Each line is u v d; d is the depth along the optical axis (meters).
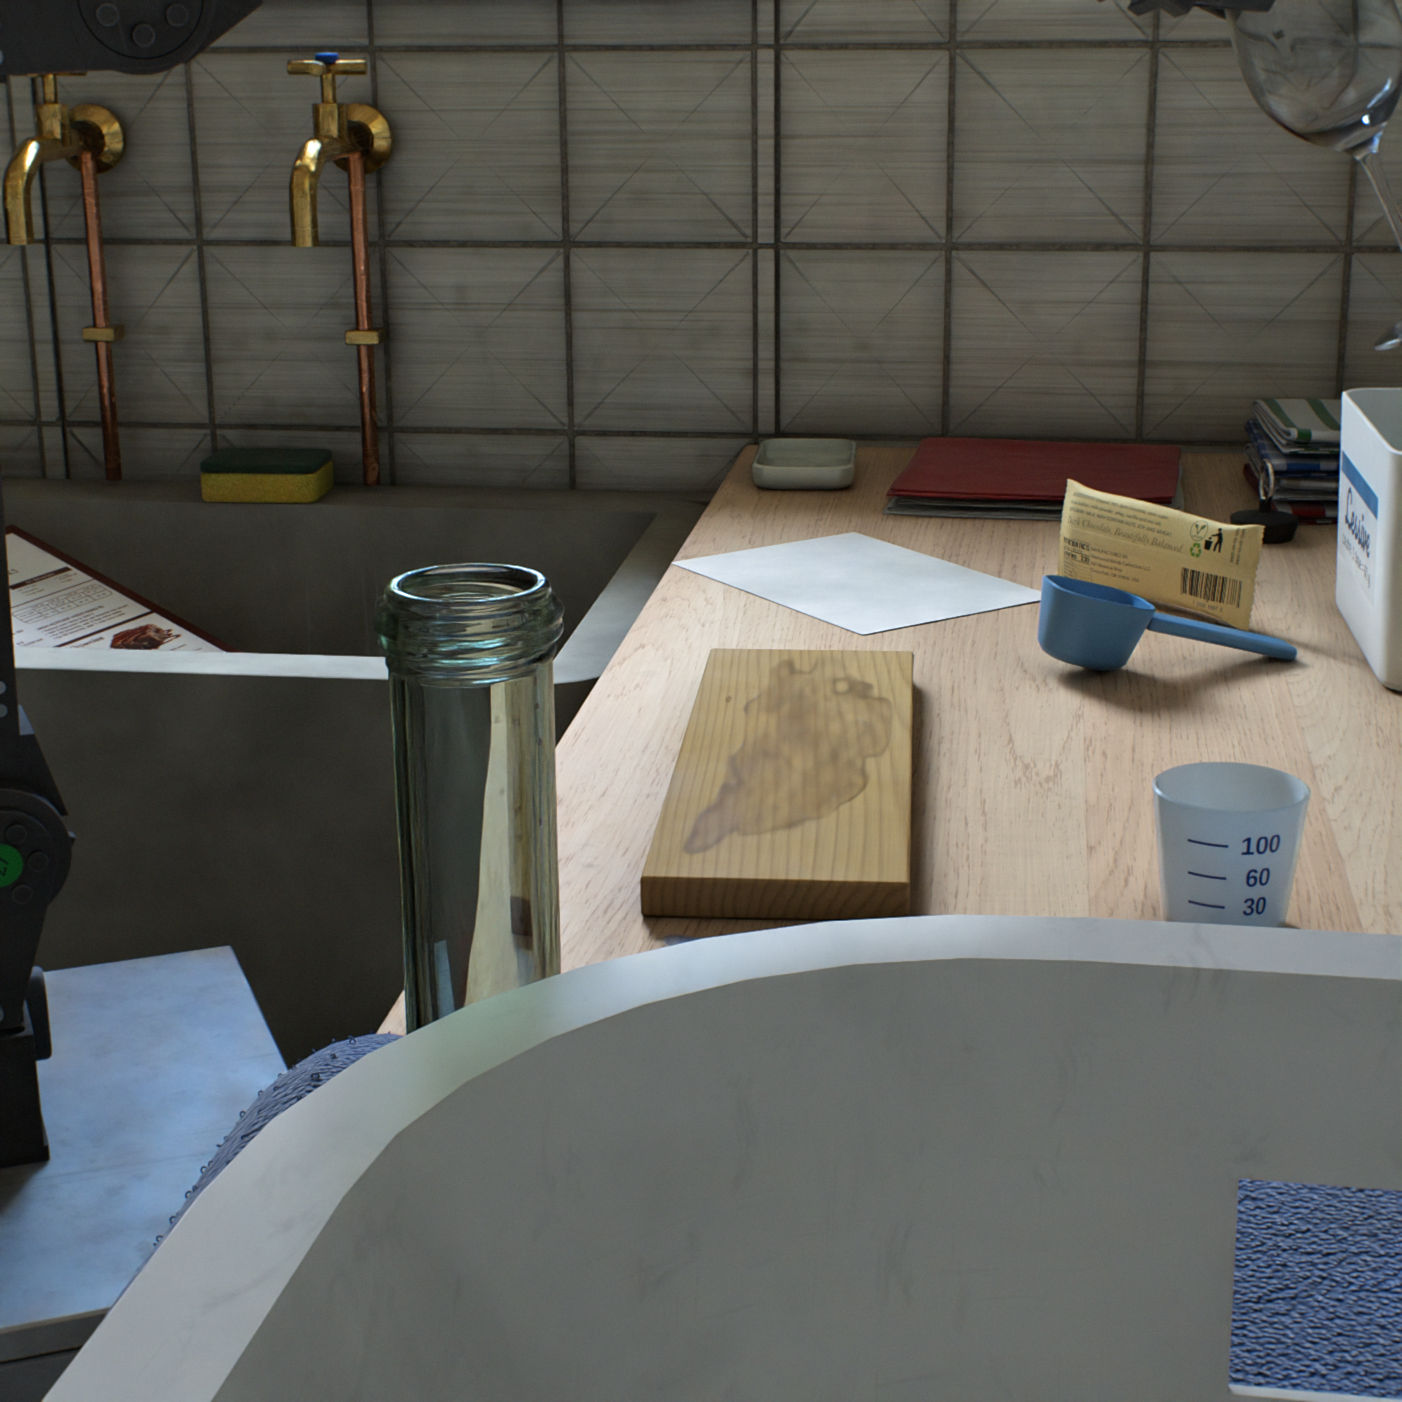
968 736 1.215
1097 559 1.473
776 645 1.378
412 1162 0.300
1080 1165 0.351
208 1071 1.242
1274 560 1.555
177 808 1.508
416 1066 0.317
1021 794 1.131
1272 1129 0.345
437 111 1.899
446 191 1.917
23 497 1.963
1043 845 1.067
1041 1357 0.355
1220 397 1.878
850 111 1.855
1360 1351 0.641
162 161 1.942
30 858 1.111
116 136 1.924
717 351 1.923
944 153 1.854
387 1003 1.528
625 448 1.957
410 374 1.965
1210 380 1.875
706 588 1.502
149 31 1.034
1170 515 1.429
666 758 1.187
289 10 1.892
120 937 1.541
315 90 1.908
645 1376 0.334
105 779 1.510
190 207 1.950
